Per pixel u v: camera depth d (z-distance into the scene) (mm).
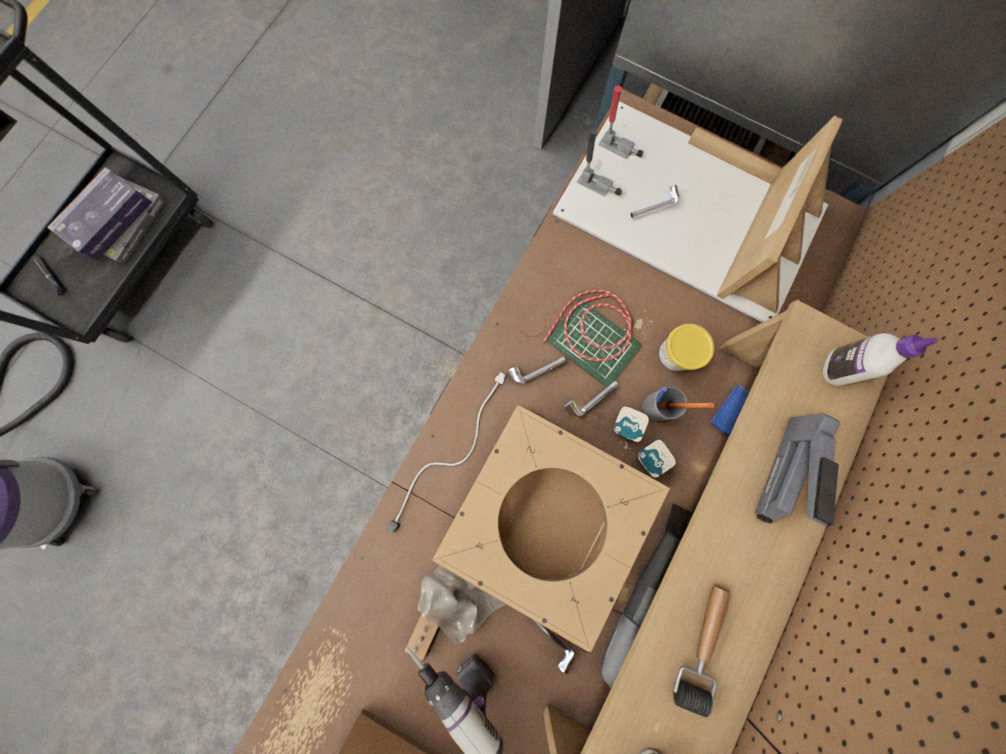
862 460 678
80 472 1769
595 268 1027
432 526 927
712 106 1119
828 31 854
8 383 1826
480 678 826
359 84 2082
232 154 2013
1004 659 396
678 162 1062
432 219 1971
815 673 567
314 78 2085
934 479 550
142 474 1771
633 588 911
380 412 1825
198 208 1967
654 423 969
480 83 2090
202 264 1923
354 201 1981
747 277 890
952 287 682
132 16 2133
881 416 687
